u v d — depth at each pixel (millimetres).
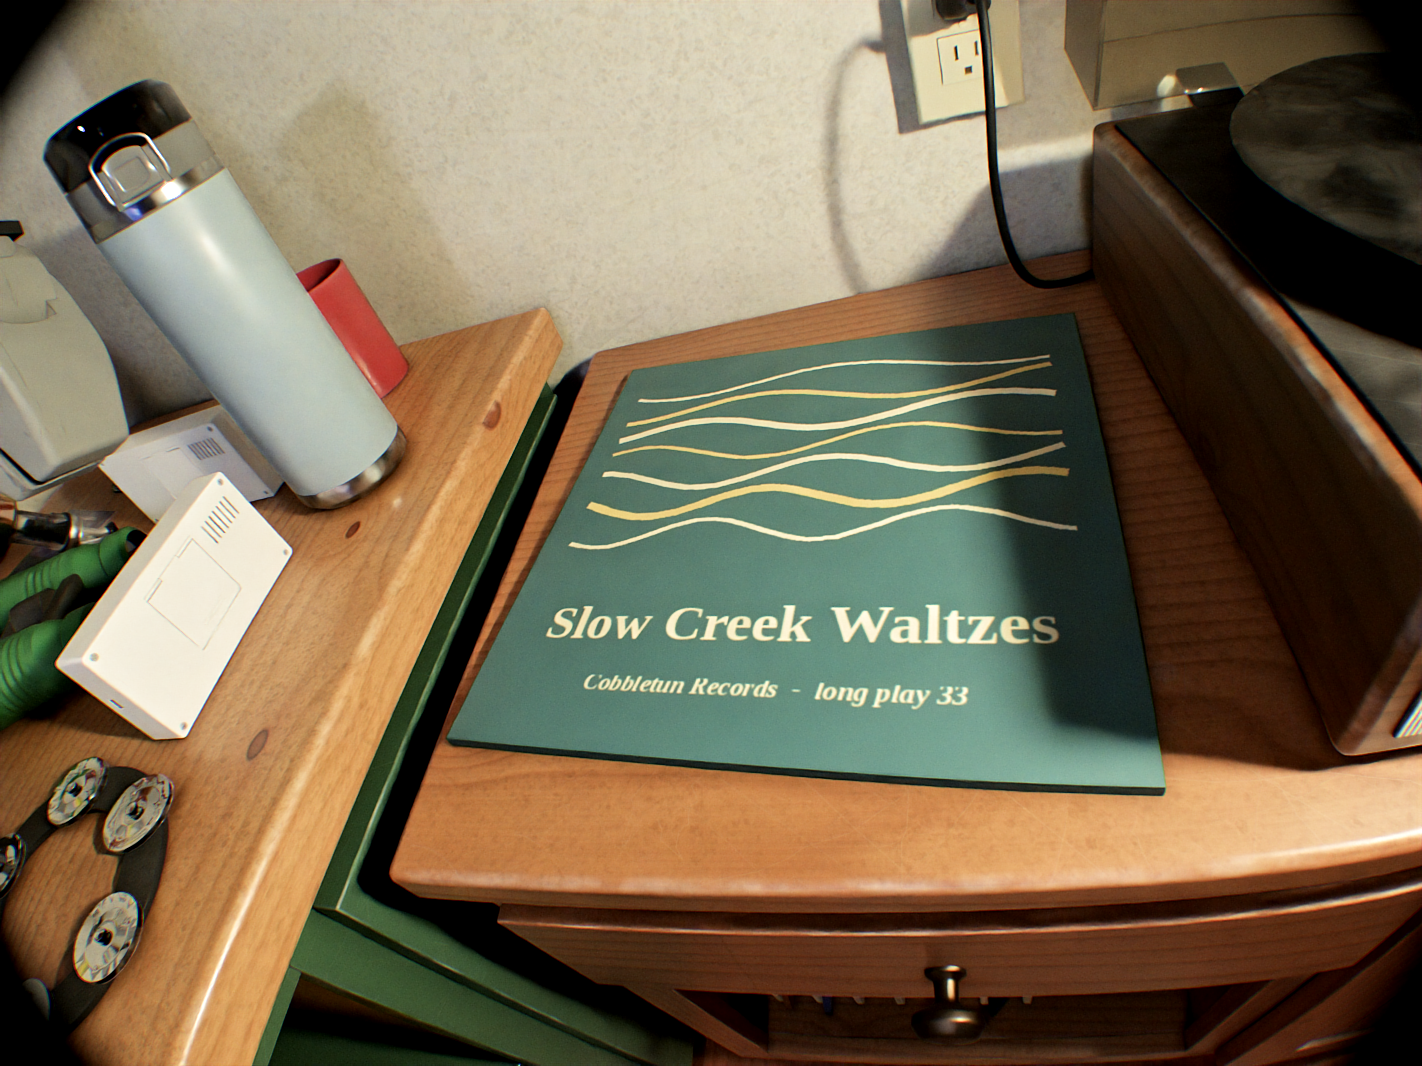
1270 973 314
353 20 464
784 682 320
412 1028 524
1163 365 354
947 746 277
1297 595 242
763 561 376
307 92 502
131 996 246
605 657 361
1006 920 283
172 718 341
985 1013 663
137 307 654
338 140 527
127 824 305
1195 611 291
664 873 282
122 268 338
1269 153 266
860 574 350
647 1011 624
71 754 366
